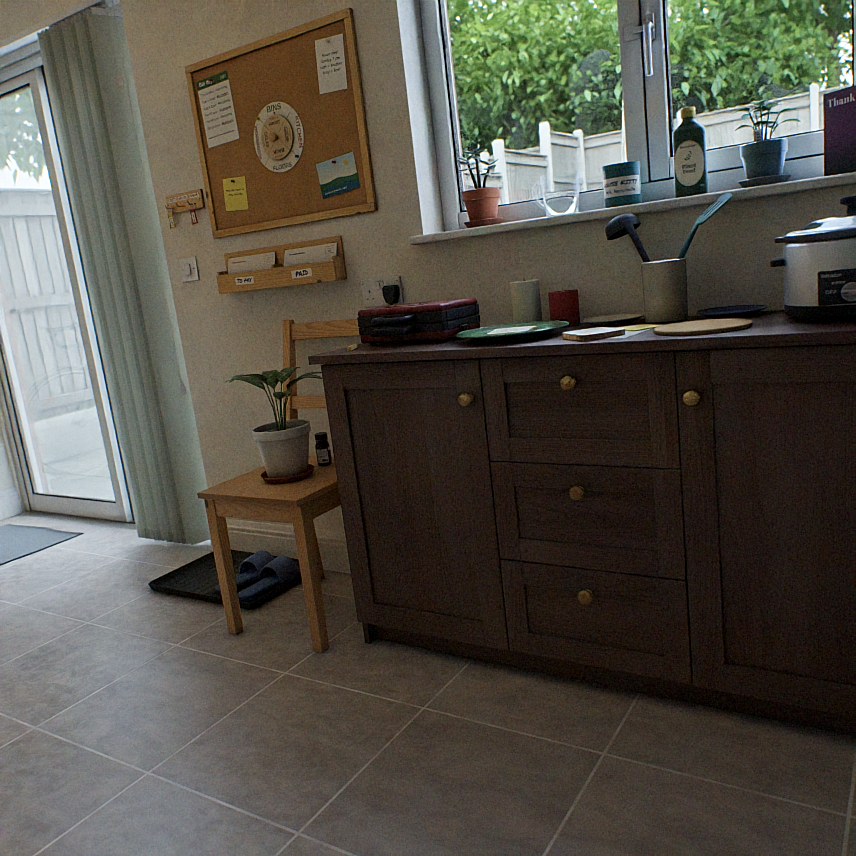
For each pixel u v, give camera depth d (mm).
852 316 1395
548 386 1658
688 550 1567
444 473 1857
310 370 2572
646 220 1880
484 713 1748
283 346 2509
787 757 1486
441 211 2304
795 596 1482
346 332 2401
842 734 1534
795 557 1465
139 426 3089
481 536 1832
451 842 1369
